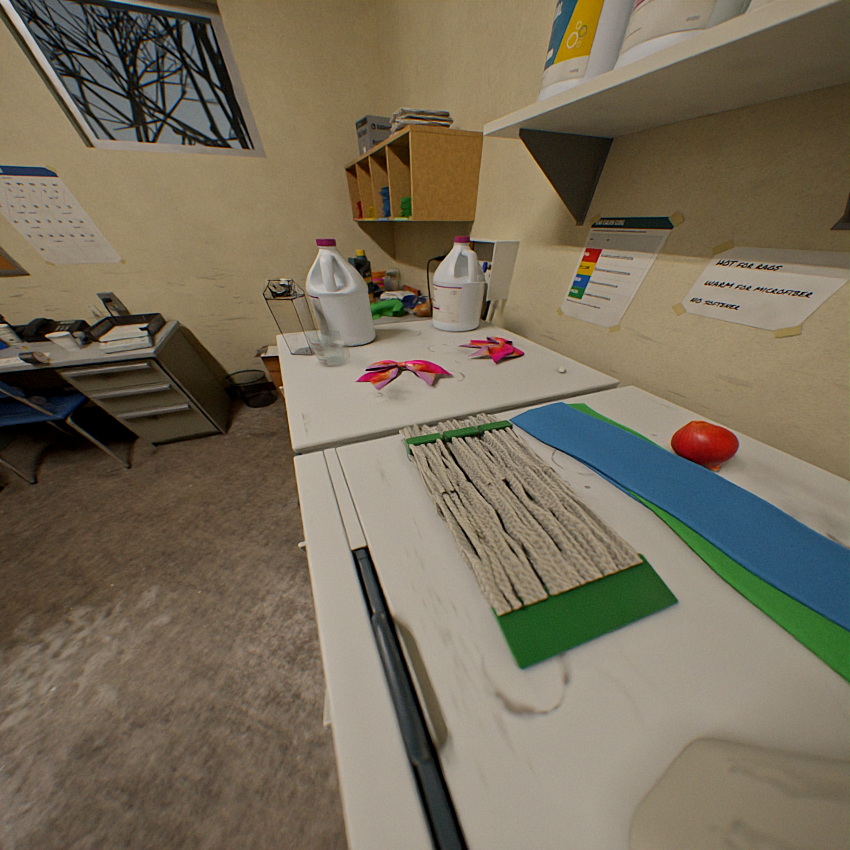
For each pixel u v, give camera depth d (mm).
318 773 734
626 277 690
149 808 689
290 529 1313
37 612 1033
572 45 461
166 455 1724
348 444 497
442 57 970
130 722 807
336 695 219
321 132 1414
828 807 117
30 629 990
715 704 215
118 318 1647
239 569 1162
